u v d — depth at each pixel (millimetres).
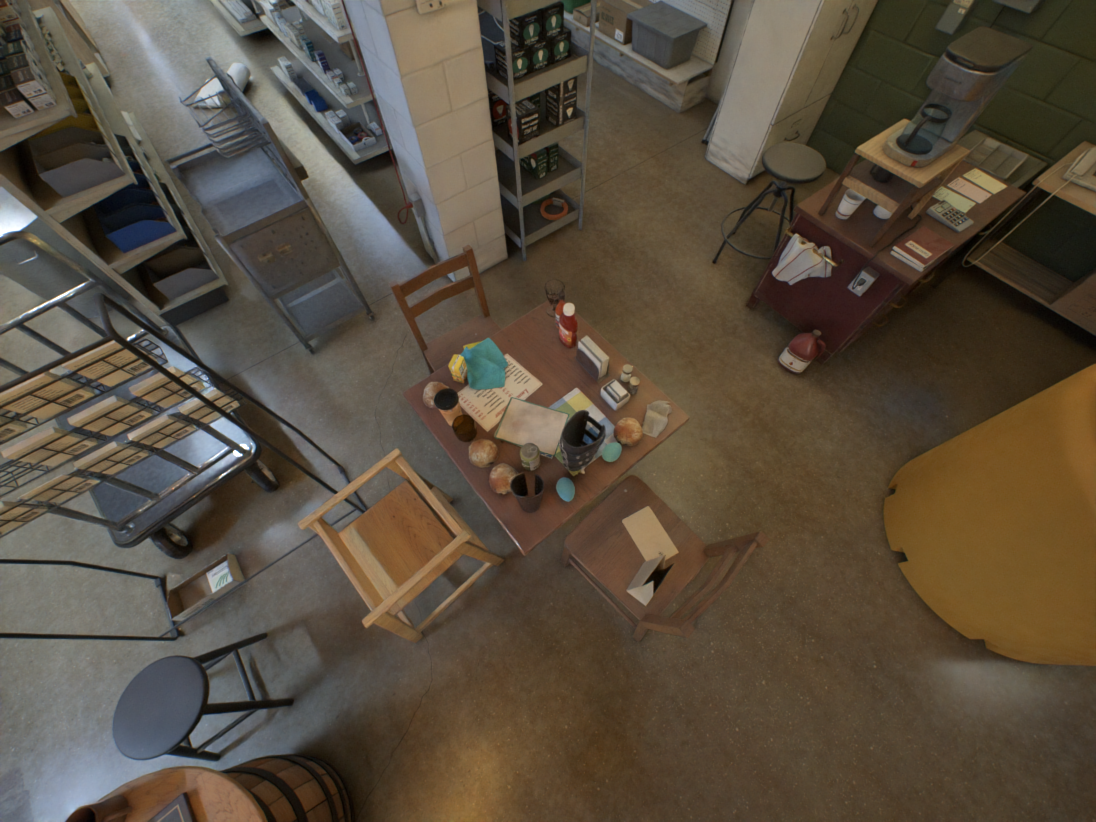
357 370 2638
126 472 2049
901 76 2795
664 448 2365
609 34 3900
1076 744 1743
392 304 2874
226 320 2838
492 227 2760
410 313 1953
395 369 2636
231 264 3073
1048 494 1428
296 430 1943
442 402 1486
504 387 1686
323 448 2404
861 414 2436
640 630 1694
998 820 1643
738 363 2608
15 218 2377
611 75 4128
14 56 1948
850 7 2569
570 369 1721
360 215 3284
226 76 1898
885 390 2503
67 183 2102
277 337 2766
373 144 3442
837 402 2474
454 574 2087
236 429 2143
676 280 2922
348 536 1664
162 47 4553
